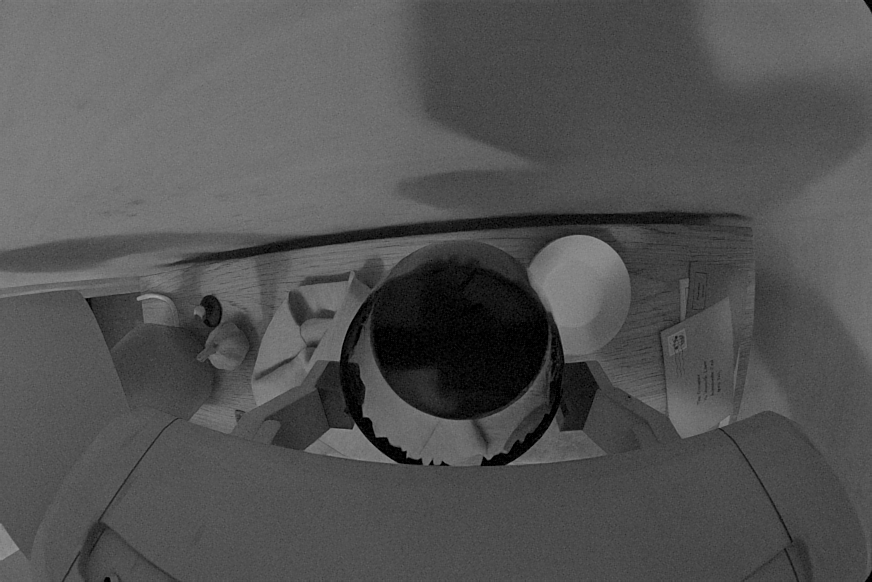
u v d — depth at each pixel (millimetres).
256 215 196
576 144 110
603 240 267
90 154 52
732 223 315
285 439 73
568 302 271
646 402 270
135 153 66
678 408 259
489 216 306
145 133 58
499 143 113
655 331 264
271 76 55
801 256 212
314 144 100
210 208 154
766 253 296
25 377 80
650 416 64
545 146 115
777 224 260
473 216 301
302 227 275
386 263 303
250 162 104
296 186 147
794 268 230
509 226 398
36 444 70
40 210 63
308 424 88
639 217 316
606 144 106
